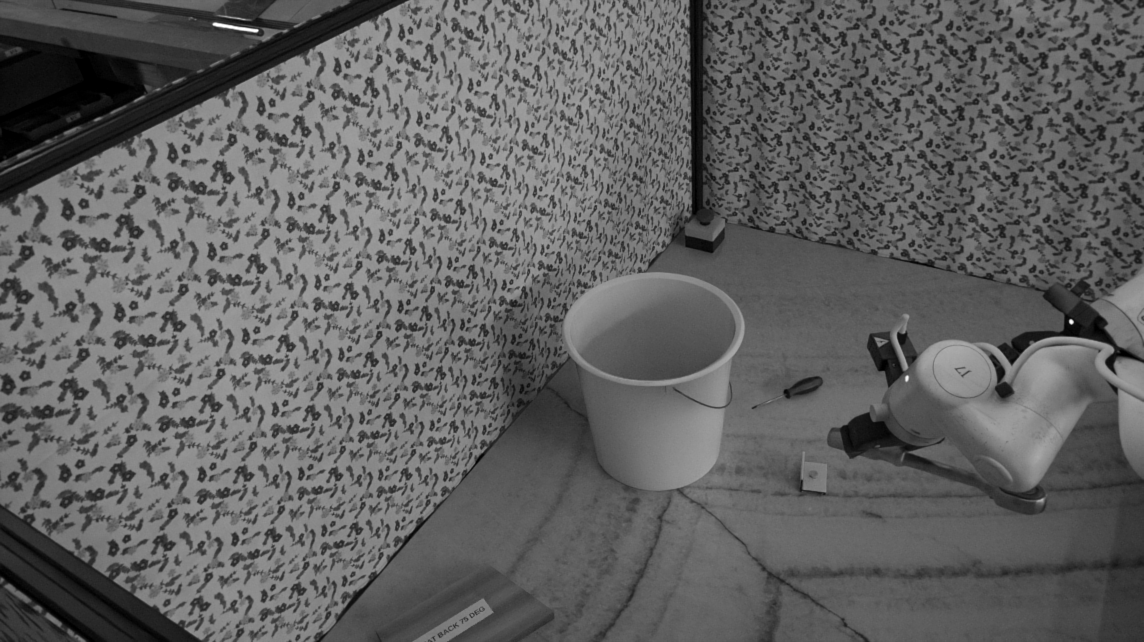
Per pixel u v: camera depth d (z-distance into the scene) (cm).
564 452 147.6
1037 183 159.1
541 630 120.6
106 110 397.5
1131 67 140.8
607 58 151.6
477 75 121.3
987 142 159.7
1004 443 78.1
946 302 170.1
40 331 77.0
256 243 95.3
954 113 160.4
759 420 149.2
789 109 177.9
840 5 160.5
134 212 81.7
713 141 191.2
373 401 120.4
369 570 129.1
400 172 112.6
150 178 82.1
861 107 169.1
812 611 118.8
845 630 116.0
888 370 96.4
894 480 135.7
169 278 86.7
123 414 86.3
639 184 175.0
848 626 116.5
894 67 161.2
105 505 87.4
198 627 102.8
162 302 87.0
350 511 121.6
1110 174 151.7
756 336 167.4
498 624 119.9
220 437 98.0
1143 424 65.8
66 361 79.8
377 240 112.1
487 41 121.1
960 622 115.3
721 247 193.5
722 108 185.5
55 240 76.0
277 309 100.4
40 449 79.8
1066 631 112.8
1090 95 146.5
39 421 79.0
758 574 124.4
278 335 101.7
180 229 86.5
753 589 122.5
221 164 88.9
